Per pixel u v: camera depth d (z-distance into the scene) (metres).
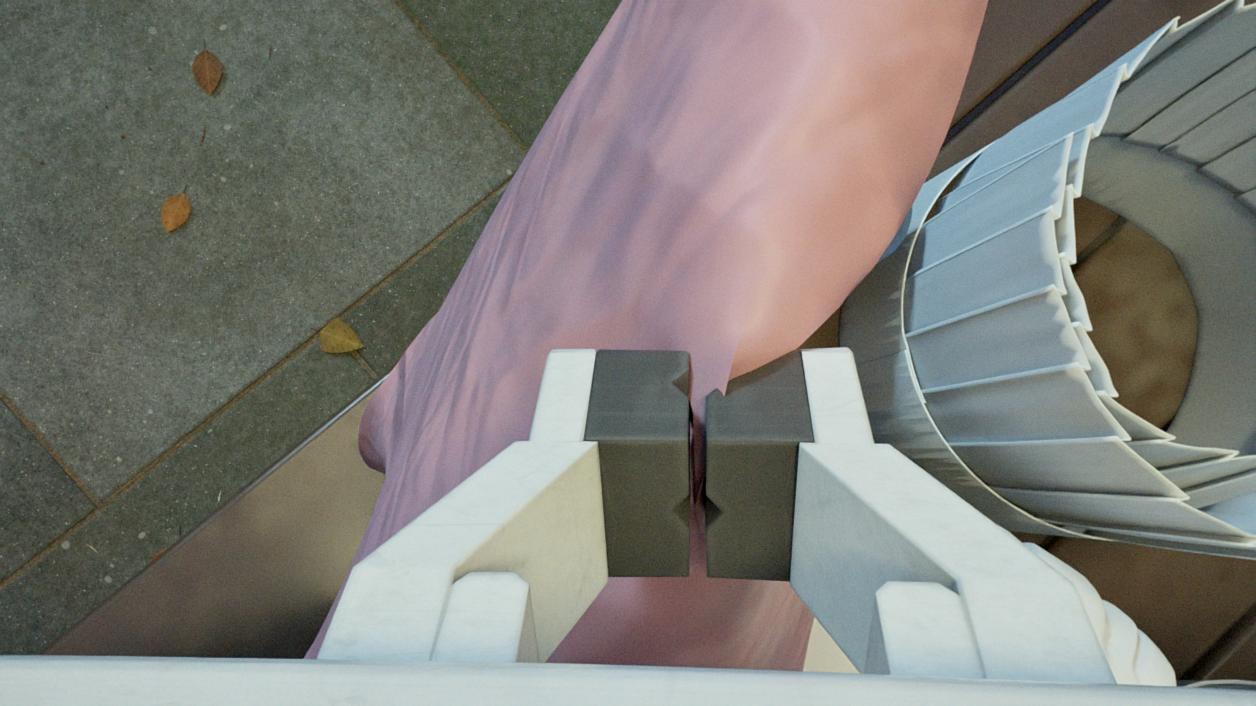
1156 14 0.572
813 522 0.088
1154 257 0.556
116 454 1.051
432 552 0.075
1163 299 0.554
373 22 1.131
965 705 0.054
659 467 0.089
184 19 1.107
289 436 1.072
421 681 0.057
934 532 0.075
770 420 0.089
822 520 0.086
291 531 0.489
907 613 0.068
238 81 1.107
